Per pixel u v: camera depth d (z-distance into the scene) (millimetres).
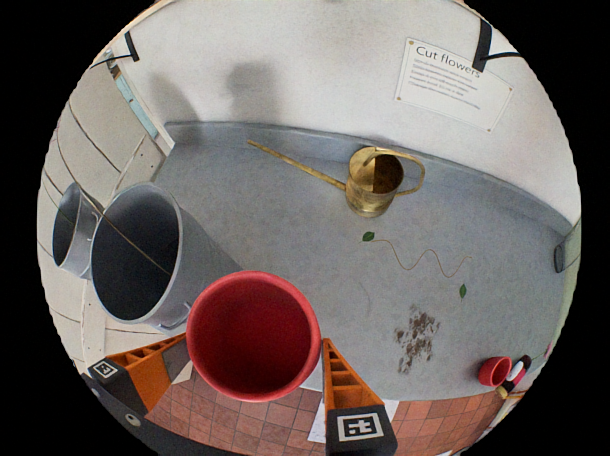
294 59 382
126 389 59
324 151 604
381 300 506
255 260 554
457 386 409
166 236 357
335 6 254
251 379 164
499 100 297
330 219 578
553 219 473
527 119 286
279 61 392
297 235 569
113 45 252
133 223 287
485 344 438
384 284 518
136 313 246
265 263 550
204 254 266
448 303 489
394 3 215
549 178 374
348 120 509
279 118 553
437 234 549
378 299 507
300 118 539
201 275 255
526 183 453
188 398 1143
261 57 387
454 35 225
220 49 370
